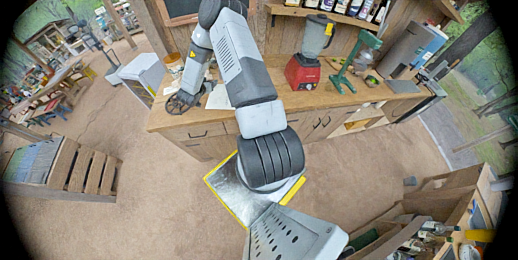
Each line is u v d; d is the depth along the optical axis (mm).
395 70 959
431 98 1075
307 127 1030
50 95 1914
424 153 1488
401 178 1296
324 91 801
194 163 1402
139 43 3345
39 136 752
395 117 1574
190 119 653
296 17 762
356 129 1596
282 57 998
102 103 1867
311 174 1377
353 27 839
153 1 493
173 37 723
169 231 995
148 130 617
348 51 1068
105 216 941
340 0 558
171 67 722
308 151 1525
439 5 446
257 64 228
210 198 1215
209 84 540
